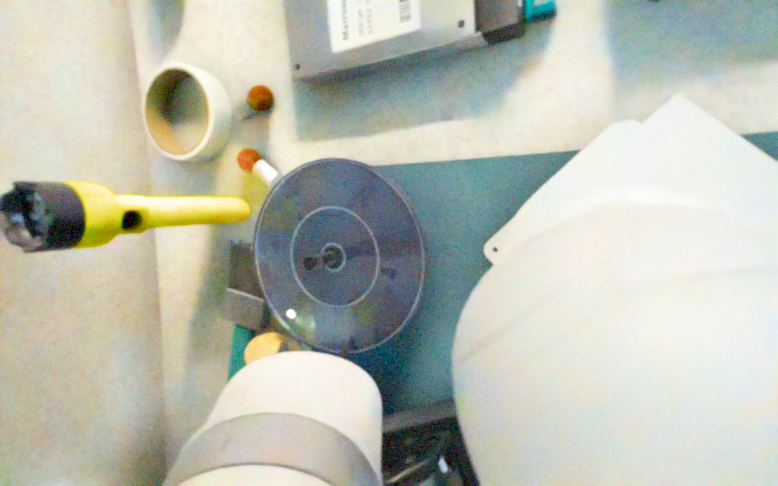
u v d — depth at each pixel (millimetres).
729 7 284
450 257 365
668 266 73
